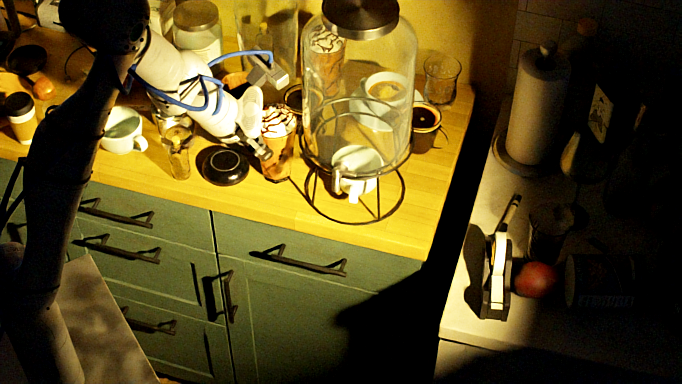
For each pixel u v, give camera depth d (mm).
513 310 1725
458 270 1786
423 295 2076
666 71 1939
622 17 1882
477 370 1813
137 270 2238
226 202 1899
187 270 2173
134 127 1998
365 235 1844
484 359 1781
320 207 1889
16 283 1323
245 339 2294
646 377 1638
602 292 1660
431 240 1859
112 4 1202
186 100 1534
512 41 2020
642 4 1846
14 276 1334
